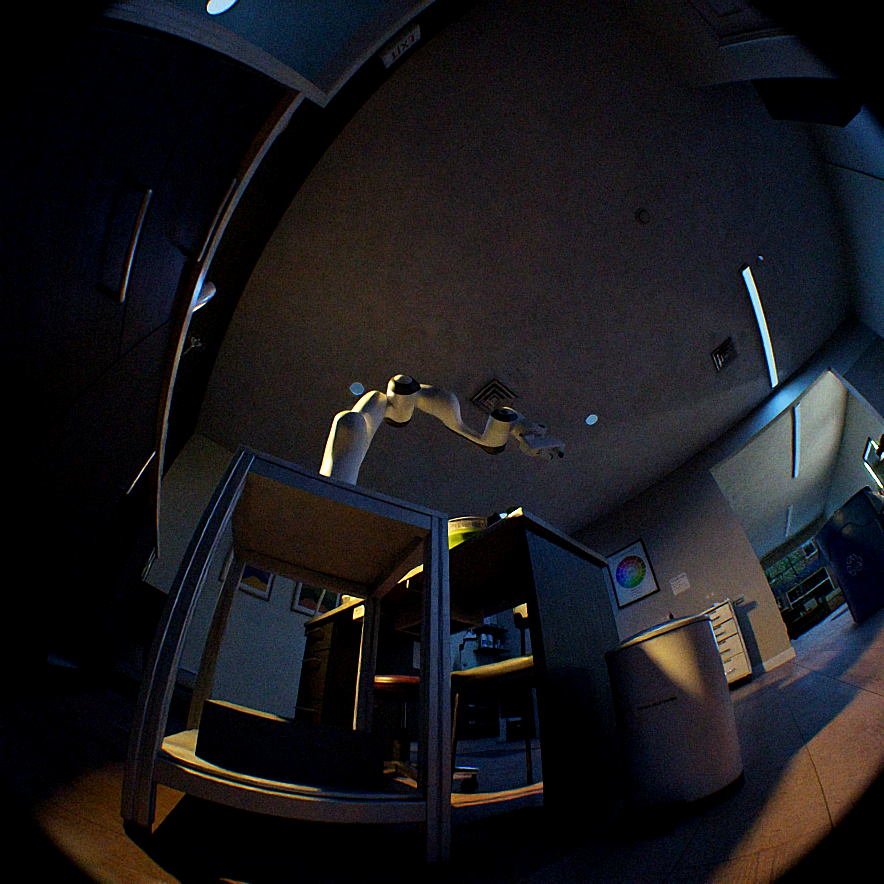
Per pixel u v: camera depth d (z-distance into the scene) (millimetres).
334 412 3072
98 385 362
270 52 906
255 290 2223
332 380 2832
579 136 1423
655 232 1822
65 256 157
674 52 662
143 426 652
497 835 338
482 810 514
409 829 385
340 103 1112
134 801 119
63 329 215
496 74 1162
